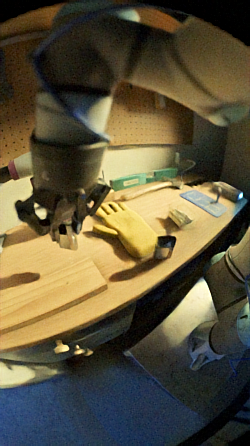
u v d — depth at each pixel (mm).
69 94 54
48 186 114
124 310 286
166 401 411
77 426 293
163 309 884
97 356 757
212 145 662
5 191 359
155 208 412
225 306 174
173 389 170
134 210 413
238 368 381
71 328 189
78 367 694
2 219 403
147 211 403
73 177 109
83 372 664
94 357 752
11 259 311
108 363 712
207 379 158
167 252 253
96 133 83
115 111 338
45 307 195
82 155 94
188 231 320
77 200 162
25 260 304
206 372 176
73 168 101
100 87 55
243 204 407
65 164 96
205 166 757
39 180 112
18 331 177
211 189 513
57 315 203
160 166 592
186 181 584
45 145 82
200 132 553
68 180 110
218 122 62
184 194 468
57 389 540
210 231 310
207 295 345
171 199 449
